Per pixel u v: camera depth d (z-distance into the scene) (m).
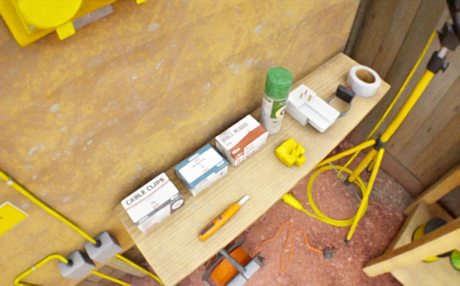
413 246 0.841
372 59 1.235
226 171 0.658
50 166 0.401
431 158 1.208
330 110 0.728
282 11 0.559
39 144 0.360
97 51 0.339
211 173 0.607
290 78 0.585
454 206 1.182
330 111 0.726
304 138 0.726
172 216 0.600
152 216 0.543
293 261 1.273
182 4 0.383
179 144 0.635
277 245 1.328
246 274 1.035
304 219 1.408
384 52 1.157
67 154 0.415
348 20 0.828
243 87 0.662
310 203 1.455
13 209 0.385
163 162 0.638
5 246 0.420
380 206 1.427
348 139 1.702
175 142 0.618
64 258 0.570
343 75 0.883
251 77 0.656
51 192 0.437
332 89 0.840
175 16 0.390
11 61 0.257
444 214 1.154
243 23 0.504
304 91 0.760
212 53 0.505
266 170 0.669
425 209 1.184
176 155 0.658
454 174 0.979
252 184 0.647
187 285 1.209
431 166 1.233
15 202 0.384
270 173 0.664
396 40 1.063
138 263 1.153
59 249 0.561
